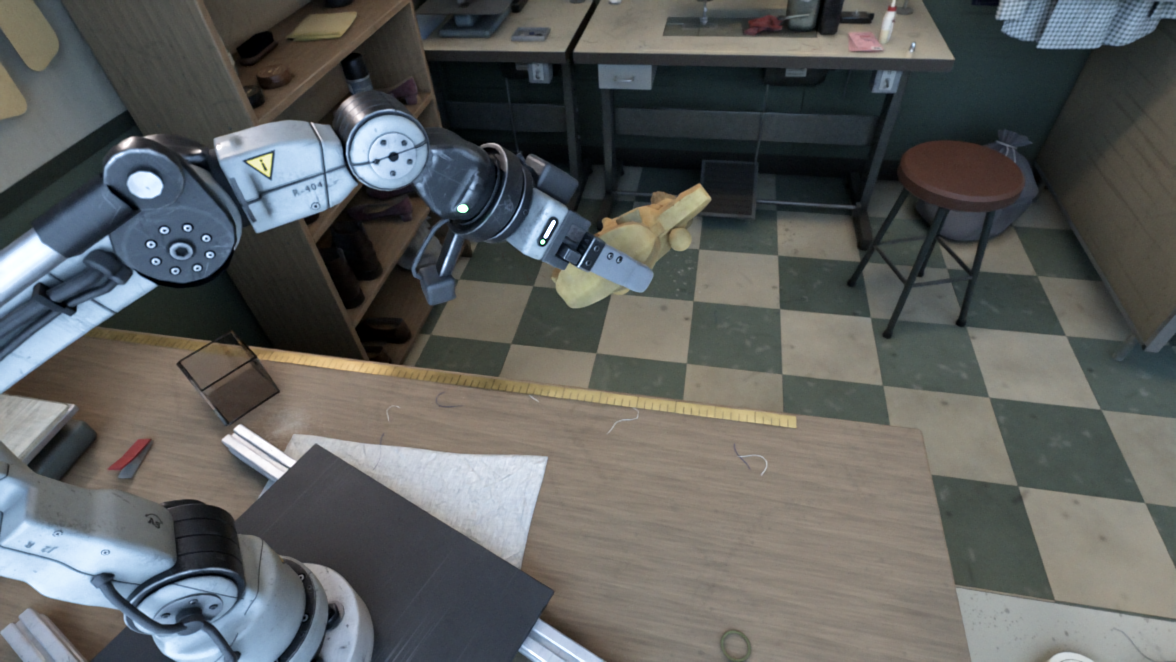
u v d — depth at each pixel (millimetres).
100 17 1127
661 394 1925
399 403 822
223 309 1610
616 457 740
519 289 2326
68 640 622
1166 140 1760
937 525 653
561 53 2013
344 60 1618
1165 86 1784
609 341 2102
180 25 1105
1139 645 679
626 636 595
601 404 798
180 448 792
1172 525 1520
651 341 2089
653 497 699
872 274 2255
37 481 339
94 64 1207
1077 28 1693
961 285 2182
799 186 2690
